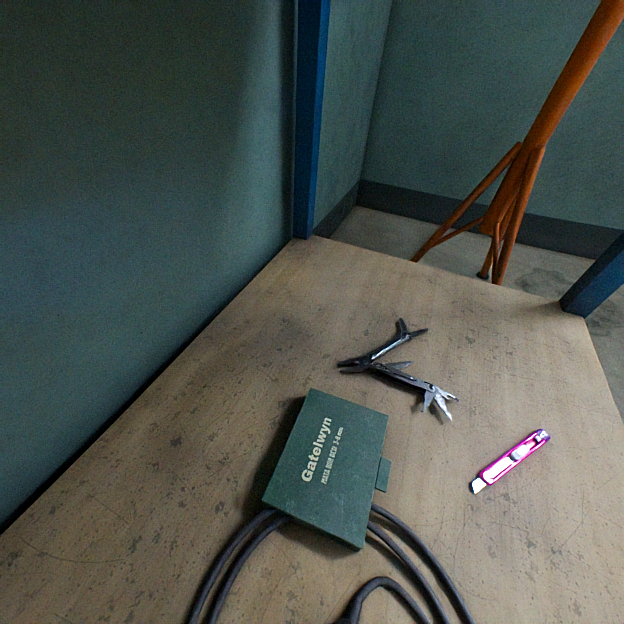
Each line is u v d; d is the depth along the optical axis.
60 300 0.303
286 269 0.651
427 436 0.399
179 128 0.365
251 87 0.461
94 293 0.334
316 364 0.474
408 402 0.434
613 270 0.524
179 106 0.356
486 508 0.343
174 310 0.466
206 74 0.377
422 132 1.098
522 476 0.370
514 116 0.977
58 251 0.287
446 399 0.432
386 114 1.108
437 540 0.319
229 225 0.526
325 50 0.516
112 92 0.287
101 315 0.351
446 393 0.437
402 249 1.119
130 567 0.292
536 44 0.874
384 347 0.489
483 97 0.977
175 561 0.296
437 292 0.622
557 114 0.595
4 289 0.260
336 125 0.836
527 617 0.285
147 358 0.446
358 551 0.306
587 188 1.018
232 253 0.565
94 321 0.345
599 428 0.423
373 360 0.474
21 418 0.309
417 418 0.416
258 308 0.558
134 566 0.293
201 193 0.436
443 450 0.386
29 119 0.241
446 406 0.419
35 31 0.231
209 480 0.347
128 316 0.387
